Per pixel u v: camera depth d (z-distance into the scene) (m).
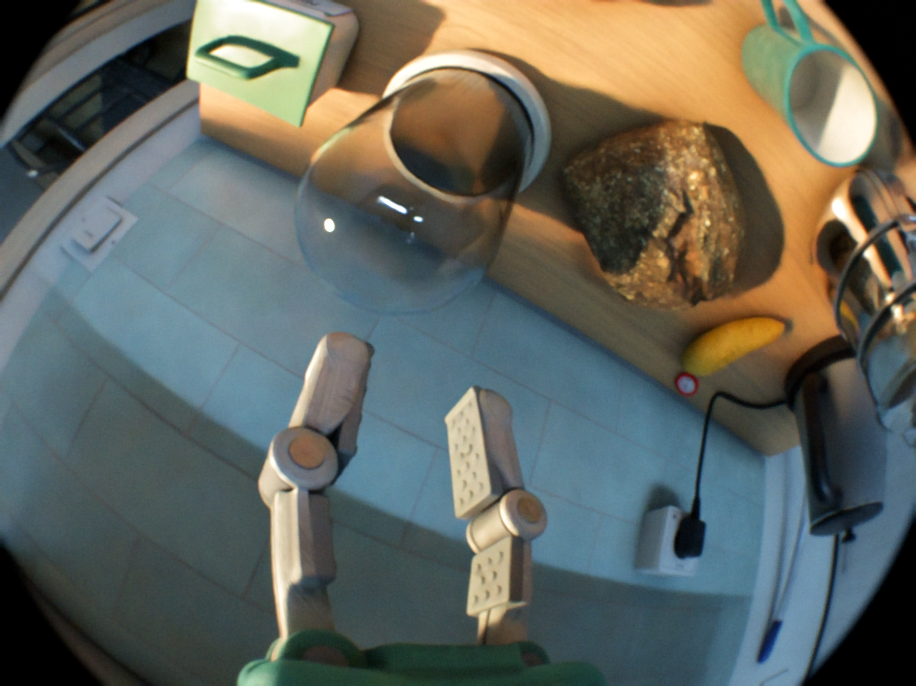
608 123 0.269
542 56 0.243
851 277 0.177
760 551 0.455
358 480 0.311
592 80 0.245
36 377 0.206
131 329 0.278
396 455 0.334
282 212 0.399
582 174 0.267
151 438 0.250
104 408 0.238
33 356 0.210
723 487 0.477
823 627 0.458
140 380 0.265
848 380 0.275
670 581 0.370
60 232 0.272
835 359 0.301
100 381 0.245
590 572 0.344
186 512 0.238
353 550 0.281
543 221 0.371
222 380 0.300
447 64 0.250
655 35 0.194
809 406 0.278
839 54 0.076
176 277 0.318
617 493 0.401
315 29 0.208
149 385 0.268
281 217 0.395
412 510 0.316
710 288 0.259
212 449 0.272
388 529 0.300
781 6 0.115
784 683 0.329
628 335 0.452
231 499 0.260
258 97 0.266
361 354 0.092
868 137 0.100
